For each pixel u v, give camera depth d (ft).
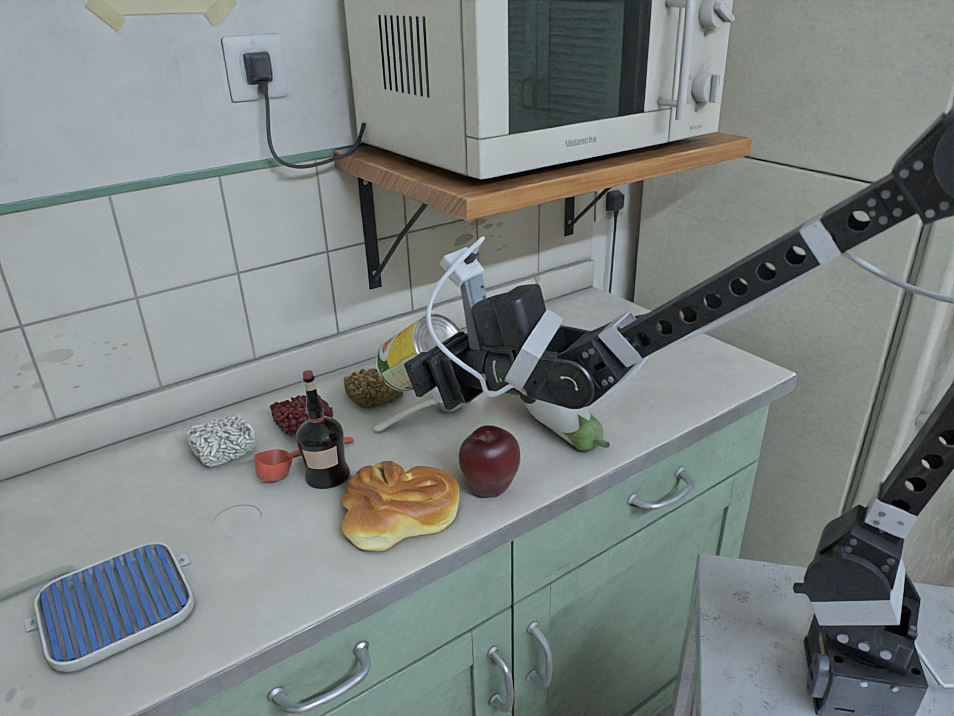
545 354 2.398
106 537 2.900
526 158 2.914
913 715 2.199
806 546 4.634
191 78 3.129
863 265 1.949
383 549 2.773
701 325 2.121
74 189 3.024
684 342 4.310
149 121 3.096
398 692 3.109
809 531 4.578
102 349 3.332
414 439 3.476
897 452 3.933
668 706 5.352
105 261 3.194
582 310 4.753
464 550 2.826
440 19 2.713
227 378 3.725
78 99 2.906
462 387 2.823
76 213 3.050
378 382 3.779
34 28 2.726
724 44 3.344
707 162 3.528
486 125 2.740
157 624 2.431
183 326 3.521
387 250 4.047
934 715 2.286
